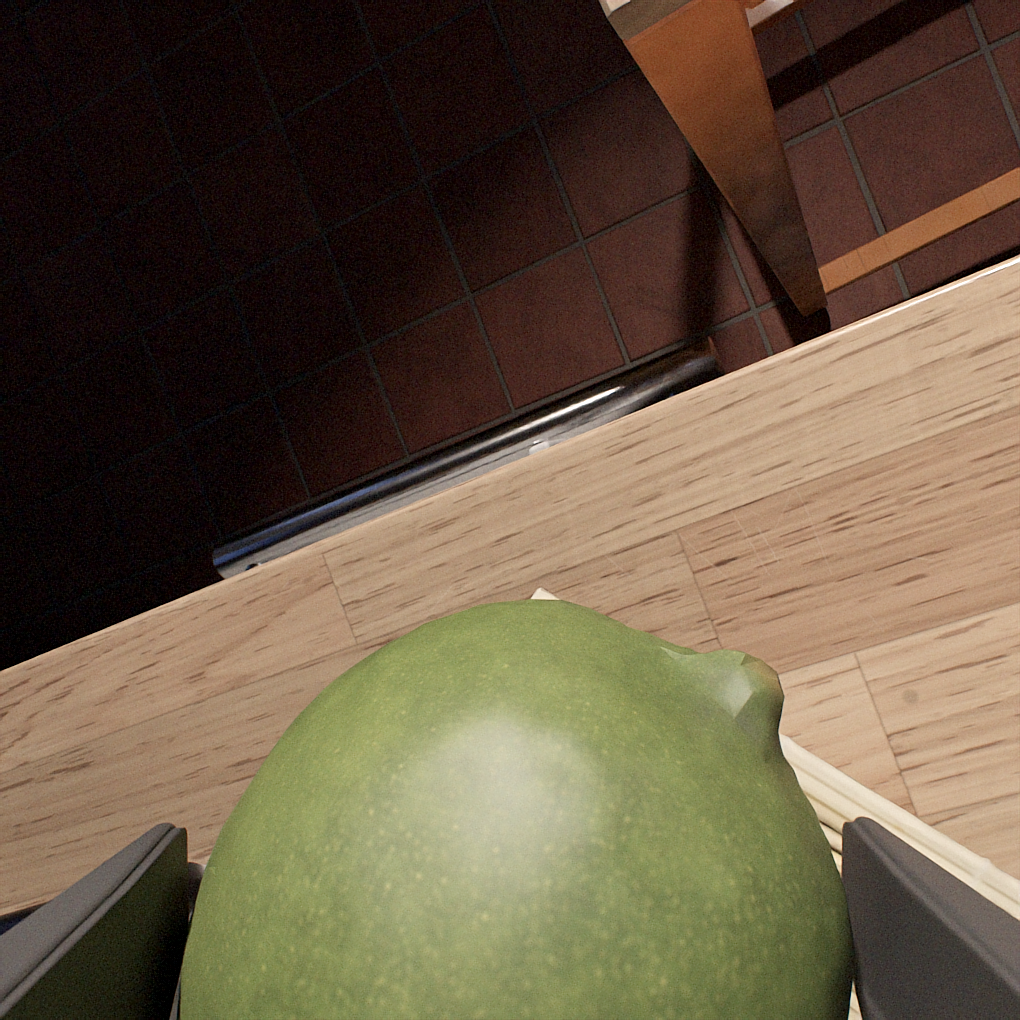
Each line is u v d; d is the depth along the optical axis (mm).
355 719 86
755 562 238
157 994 89
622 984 70
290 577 277
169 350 1351
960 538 223
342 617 274
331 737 86
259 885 79
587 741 79
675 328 1141
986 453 220
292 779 84
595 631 93
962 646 226
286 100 1257
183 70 1297
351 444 1283
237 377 1324
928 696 229
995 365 217
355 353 1270
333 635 275
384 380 1259
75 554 1438
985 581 223
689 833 76
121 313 1368
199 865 297
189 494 1368
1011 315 215
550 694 82
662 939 72
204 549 1370
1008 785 226
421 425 1251
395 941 72
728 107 308
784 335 1105
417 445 1255
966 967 74
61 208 1380
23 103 1378
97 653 301
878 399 225
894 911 86
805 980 77
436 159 1205
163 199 1328
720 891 75
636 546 246
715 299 1124
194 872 296
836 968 81
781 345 1108
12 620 1487
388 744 81
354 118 1232
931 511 225
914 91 1039
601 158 1145
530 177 1173
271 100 1267
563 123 1154
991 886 221
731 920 74
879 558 229
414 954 72
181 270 1332
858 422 227
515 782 77
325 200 1256
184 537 1378
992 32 1012
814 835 87
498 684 83
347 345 1270
